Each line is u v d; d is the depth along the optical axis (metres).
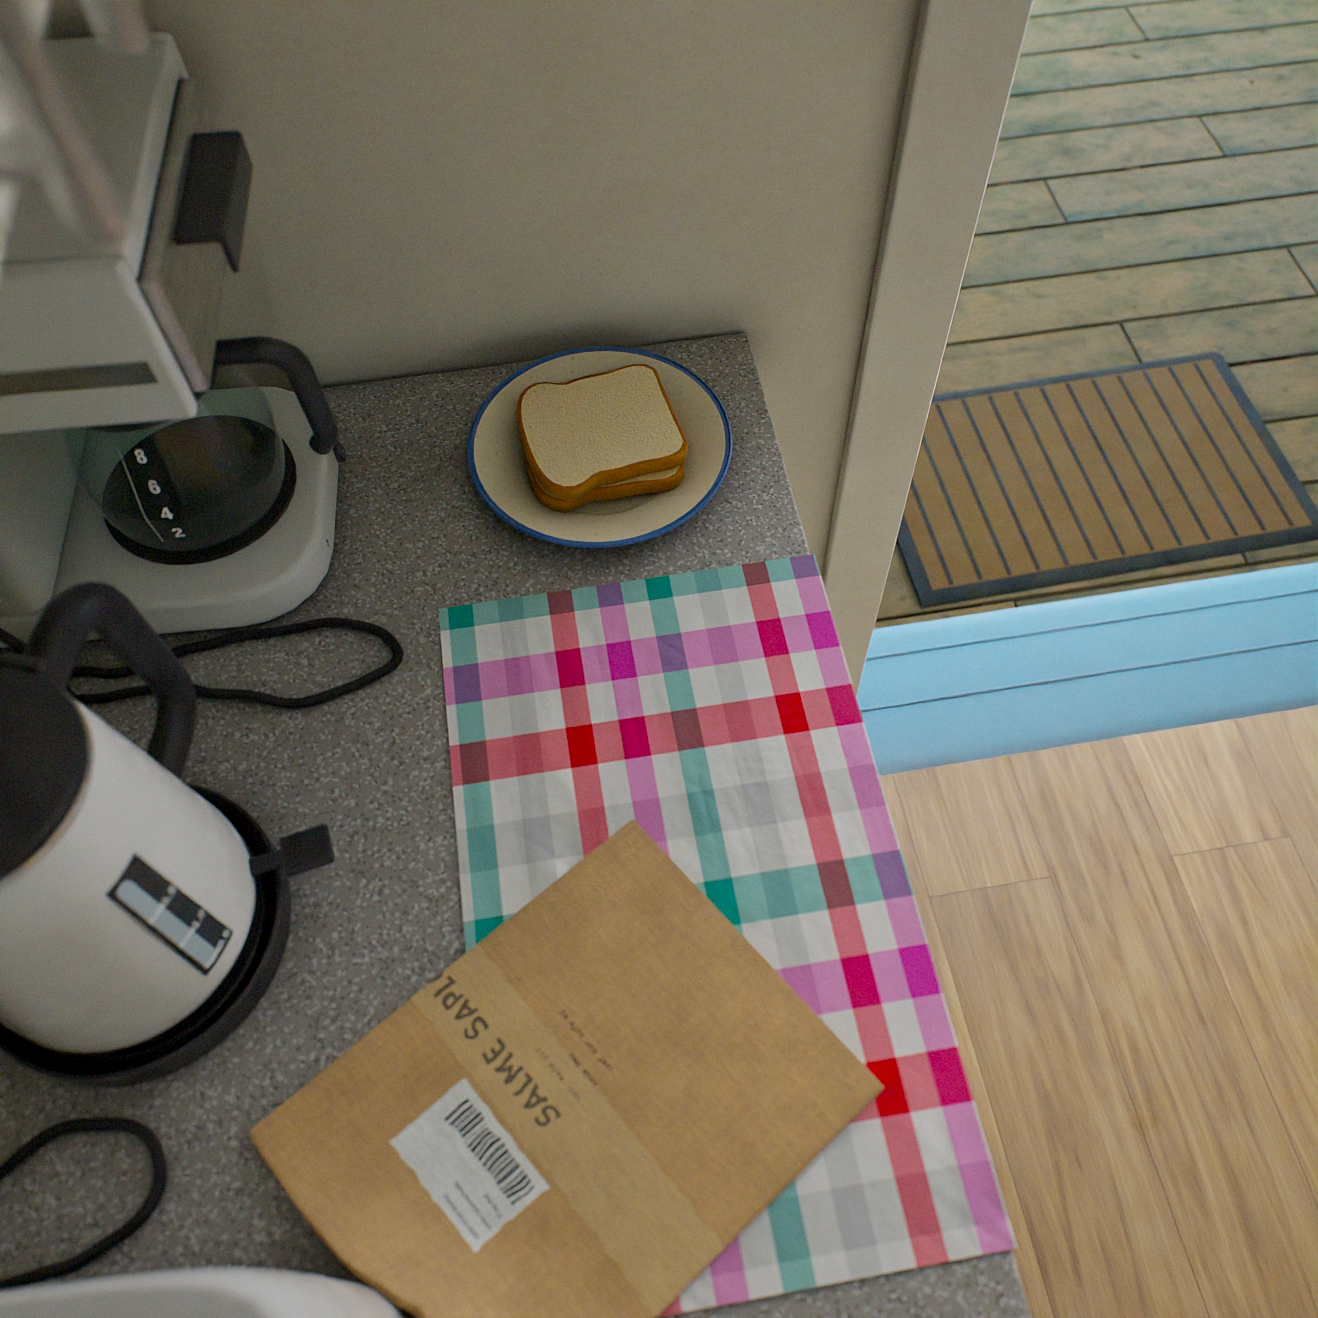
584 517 0.855
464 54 0.735
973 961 1.607
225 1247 0.617
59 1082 0.662
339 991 0.686
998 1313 0.596
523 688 0.790
